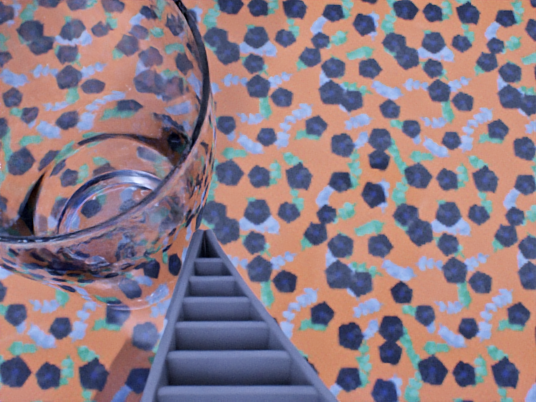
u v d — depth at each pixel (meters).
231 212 0.328
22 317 0.308
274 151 0.338
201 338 0.130
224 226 0.326
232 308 0.141
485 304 0.324
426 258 0.328
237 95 0.345
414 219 0.333
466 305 0.323
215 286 0.153
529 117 0.353
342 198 0.334
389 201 0.335
